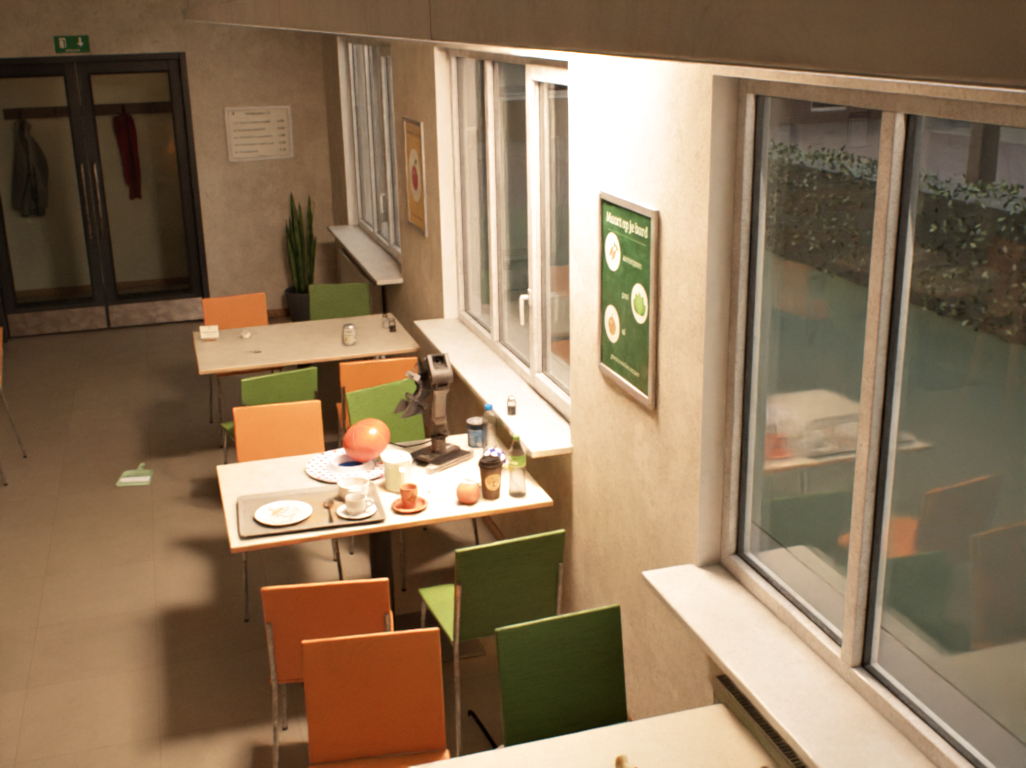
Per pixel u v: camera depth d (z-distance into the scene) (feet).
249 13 11.039
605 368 13.101
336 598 11.829
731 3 2.106
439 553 18.339
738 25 2.090
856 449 8.912
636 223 11.854
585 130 13.042
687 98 10.503
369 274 24.553
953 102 7.411
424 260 21.806
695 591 10.933
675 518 11.786
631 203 11.874
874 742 8.651
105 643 15.950
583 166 13.225
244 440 17.131
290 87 31.192
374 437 15.144
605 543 13.876
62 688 14.905
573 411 14.483
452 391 20.747
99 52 29.586
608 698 11.266
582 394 14.093
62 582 17.704
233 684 14.898
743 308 10.542
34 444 23.471
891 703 8.845
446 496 14.494
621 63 11.861
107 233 31.214
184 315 32.426
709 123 10.144
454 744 13.572
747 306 10.536
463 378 17.509
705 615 10.501
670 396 11.578
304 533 13.565
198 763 13.344
